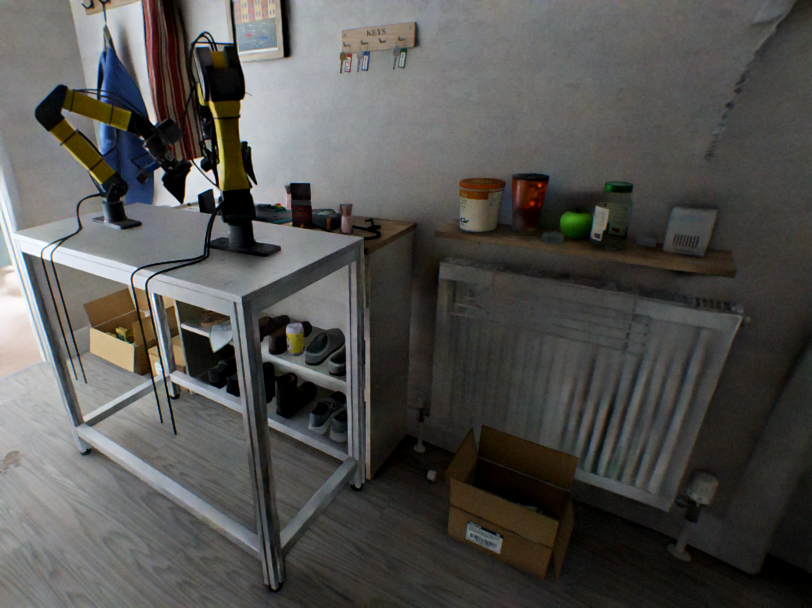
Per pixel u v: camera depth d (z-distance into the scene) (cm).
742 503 121.8
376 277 133.9
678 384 112.3
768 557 132.5
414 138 140.1
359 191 157.5
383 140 146.1
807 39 92.6
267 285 95.1
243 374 98.5
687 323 106.7
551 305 114.7
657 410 117.6
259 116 171.3
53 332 157.9
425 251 150.9
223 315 200.0
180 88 181.0
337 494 155.7
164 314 193.8
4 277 372.3
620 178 113.1
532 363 132.9
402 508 149.5
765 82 95.3
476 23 119.5
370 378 144.7
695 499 120.7
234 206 113.0
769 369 109.6
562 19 108.4
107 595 125.4
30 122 209.7
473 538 133.9
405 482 159.3
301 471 165.8
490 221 125.1
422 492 155.1
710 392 109.3
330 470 165.7
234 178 110.7
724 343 104.4
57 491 161.2
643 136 107.3
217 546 139.4
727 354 104.7
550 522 114.8
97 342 239.5
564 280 121.9
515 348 134.8
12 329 282.8
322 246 117.5
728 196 102.4
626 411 122.4
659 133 105.3
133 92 203.8
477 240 124.4
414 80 134.2
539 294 124.9
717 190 103.0
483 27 118.9
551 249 114.5
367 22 136.1
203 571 131.8
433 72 130.4
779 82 94.7
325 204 167.6
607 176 114.6
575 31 107.8
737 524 124.3
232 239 115.1
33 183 216.7
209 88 101.6
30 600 125.1
